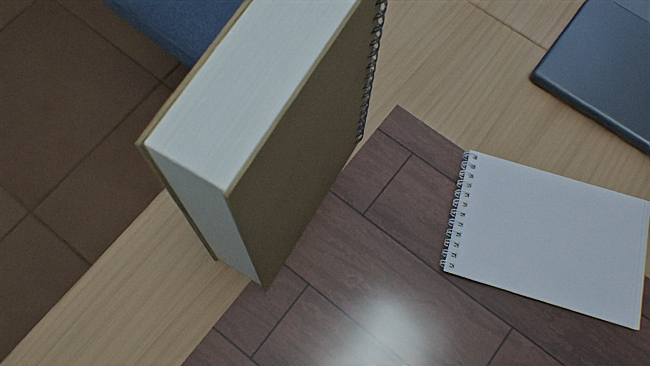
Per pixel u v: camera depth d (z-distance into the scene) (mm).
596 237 456
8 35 1395
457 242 450
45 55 1376
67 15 1418
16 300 1168
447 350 429
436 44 527
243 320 436
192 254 455
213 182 246
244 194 262
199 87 263
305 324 435
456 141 492
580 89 494
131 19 882
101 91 1342
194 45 852
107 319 436
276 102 260
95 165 1275
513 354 429
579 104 492
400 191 474
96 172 1269
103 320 436
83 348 428
